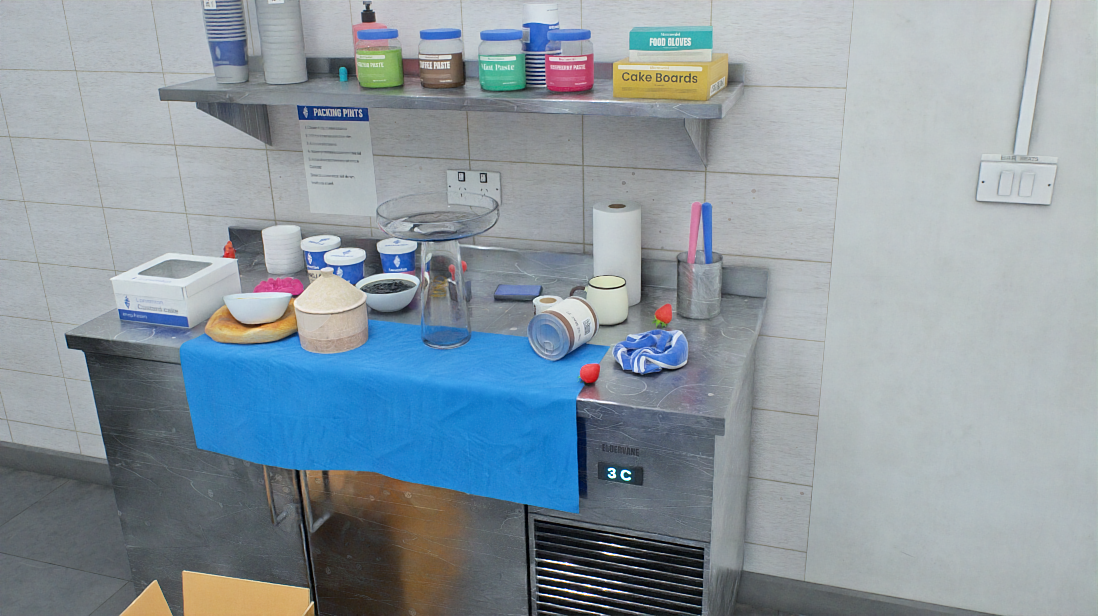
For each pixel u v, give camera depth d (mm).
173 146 2727
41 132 2863
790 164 2195
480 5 2298
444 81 2139
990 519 2337
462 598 2116
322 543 2194
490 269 2502
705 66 1907
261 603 2043
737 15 2120
